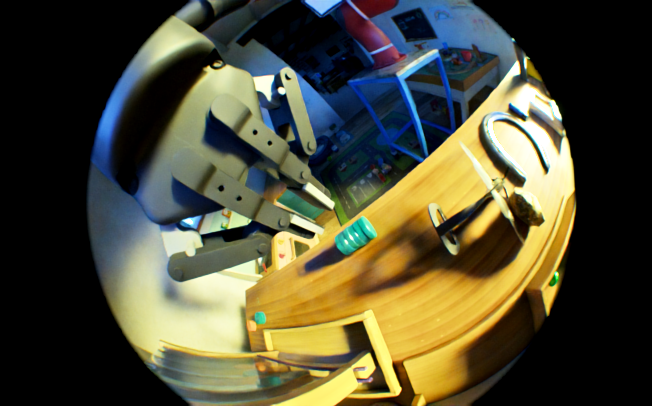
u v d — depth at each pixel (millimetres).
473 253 90
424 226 143
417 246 139
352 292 164
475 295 68
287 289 240
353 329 129
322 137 1904
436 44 655
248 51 872
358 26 256
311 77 4863
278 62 1142
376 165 1247
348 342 122
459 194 124
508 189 73
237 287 685
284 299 233
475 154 118
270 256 788
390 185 1063
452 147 147
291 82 61
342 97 2820
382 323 119
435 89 725
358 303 151
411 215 160
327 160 1848
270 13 496
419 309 103
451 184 136
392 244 161
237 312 561
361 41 346
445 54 514
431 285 108
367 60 1769
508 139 74
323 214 1433
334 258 208
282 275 268
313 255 238
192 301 379
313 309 185
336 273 193
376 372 77
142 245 247
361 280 165
